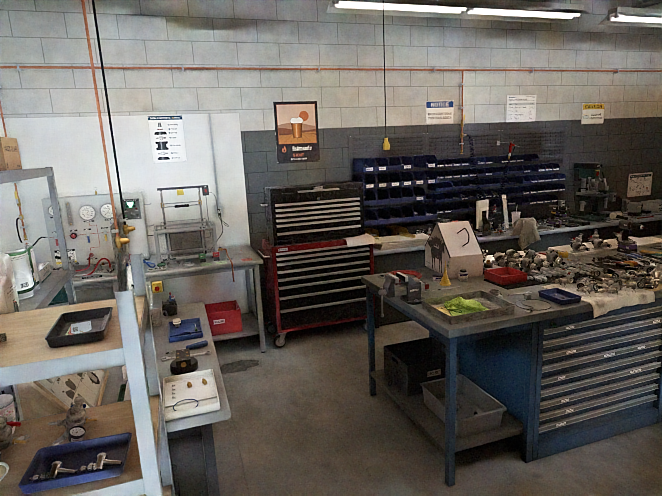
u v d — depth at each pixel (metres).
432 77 5.137
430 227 5.209
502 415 2.852
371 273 4.600
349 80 4.848
